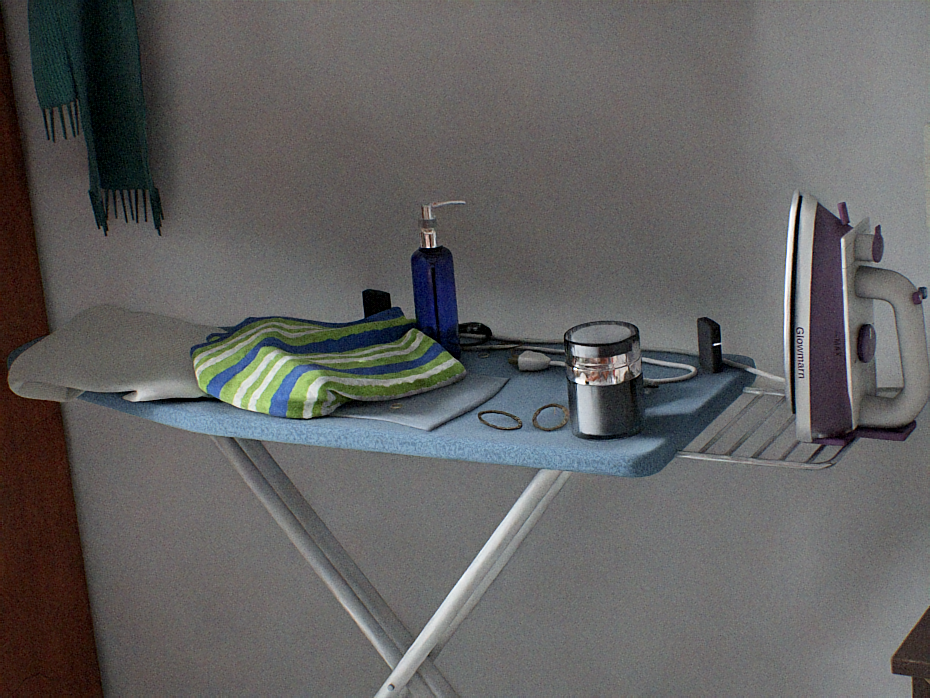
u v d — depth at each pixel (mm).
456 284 3273
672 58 3040
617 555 3298
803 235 2767
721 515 3212
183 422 3045
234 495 3542
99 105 3411
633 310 3172
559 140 3141
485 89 3164
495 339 3171
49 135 3481
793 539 3178
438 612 3103
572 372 2819
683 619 3286
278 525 3525
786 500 3164
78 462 3646
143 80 3384
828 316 2826
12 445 3510
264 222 3372
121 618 3706
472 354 3133
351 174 3289
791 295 2776
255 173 3354
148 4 3342
